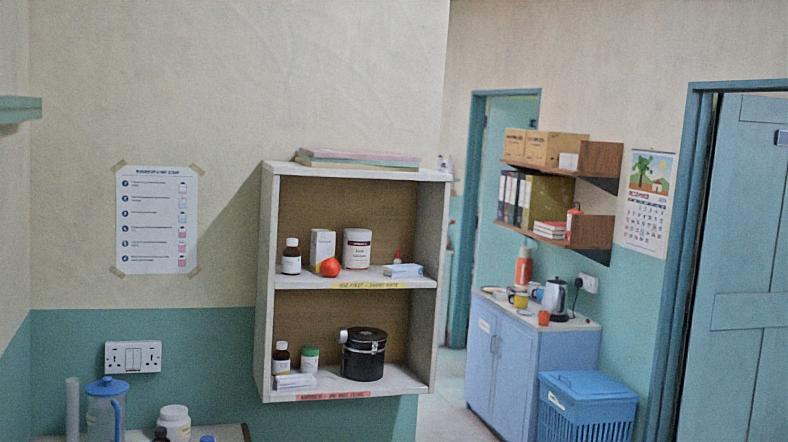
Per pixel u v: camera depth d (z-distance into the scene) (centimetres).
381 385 202.0
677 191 329.3
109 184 189.4
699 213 348.0
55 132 183.4
